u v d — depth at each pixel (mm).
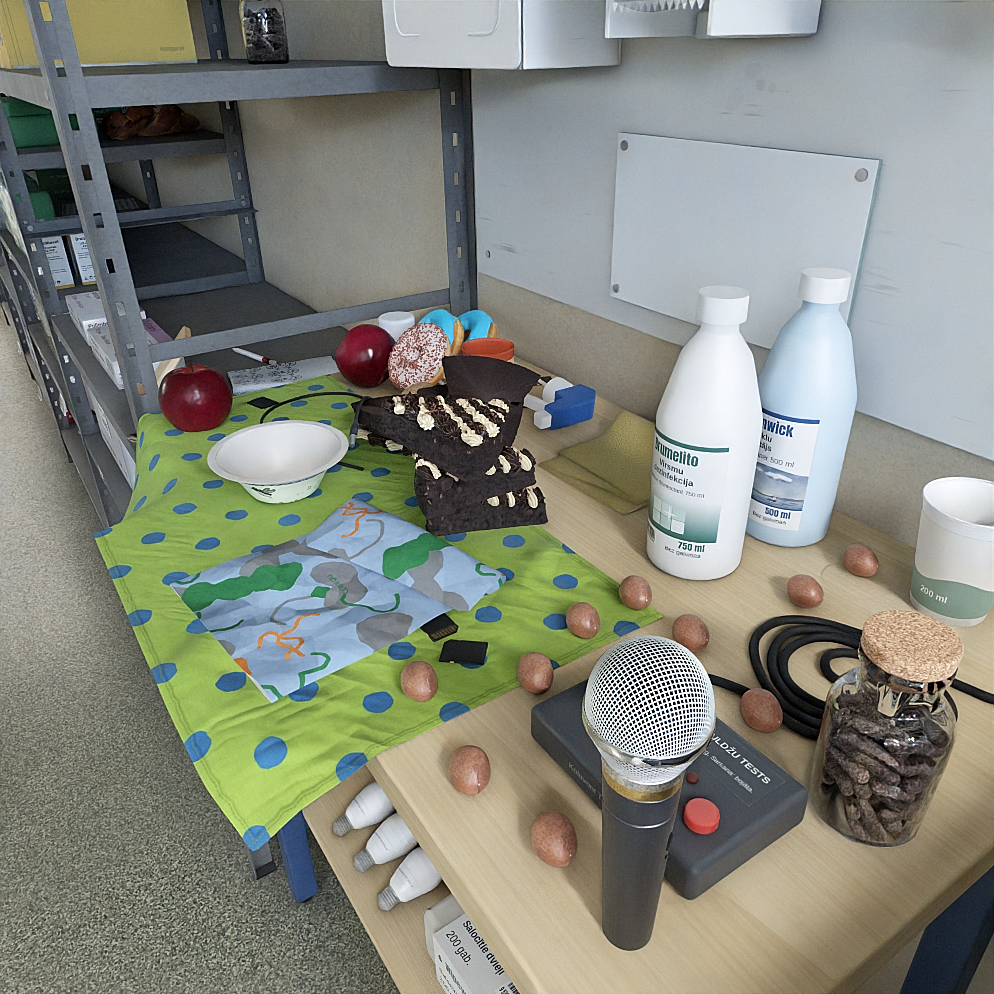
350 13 1277
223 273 1986
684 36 736
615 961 389
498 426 664
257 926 1360
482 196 1081
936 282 609
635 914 376
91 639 2030
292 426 818
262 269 2007
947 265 598
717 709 532
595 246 920
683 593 643
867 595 636
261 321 1705
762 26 591
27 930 1362
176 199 2540
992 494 602
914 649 394
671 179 791
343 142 1431
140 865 1466
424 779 487
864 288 659
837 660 571
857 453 733
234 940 1340
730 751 461
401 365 974
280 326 1076
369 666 573
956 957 710
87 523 2526
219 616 621
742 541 657
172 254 2179
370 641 590
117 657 1968
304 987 1271
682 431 599
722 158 733
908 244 618
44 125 1765
